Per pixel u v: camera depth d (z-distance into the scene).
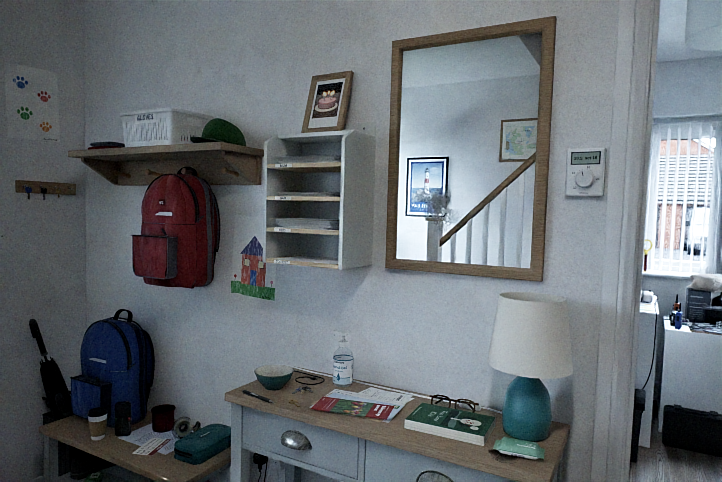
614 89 1.234
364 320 1.623
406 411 1.371
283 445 1.396
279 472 1.823
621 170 1.235
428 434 1.231
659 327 3.747
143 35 2.068
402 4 1.510
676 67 3.622
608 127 1.258
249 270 1.847
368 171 1.542
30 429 2.152
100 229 2.263
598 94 1.265
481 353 1.441
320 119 1.577
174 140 1.740
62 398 2.065
